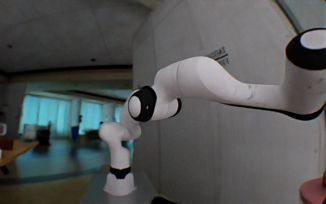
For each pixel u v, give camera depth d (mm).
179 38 1033
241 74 554
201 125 760
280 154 324
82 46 3170
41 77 4480
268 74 420
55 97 7227
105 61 4024
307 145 217
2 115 3624
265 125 417
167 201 200
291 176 245
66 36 2721
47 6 1809
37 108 6393
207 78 218
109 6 1984
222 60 663
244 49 535
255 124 463
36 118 6256
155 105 328
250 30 492
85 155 3379
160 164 1061
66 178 1749
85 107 8327
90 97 7893
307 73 73
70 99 7801
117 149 556
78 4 1882
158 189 1018
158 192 1009
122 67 4131
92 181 625
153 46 1421
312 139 200
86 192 499
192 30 896
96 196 473
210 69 218
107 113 8656
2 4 1454
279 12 319
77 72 4396
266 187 334
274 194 286
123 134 584
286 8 258
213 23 718
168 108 356
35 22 2131
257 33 457
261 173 380
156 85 337
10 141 539
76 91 7211
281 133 340
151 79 1388
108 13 2142
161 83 318
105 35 2778
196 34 857
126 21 2357
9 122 3802
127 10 2080
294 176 232
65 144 4942
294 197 192
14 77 4540
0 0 1356
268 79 420
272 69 401
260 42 448
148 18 1613
